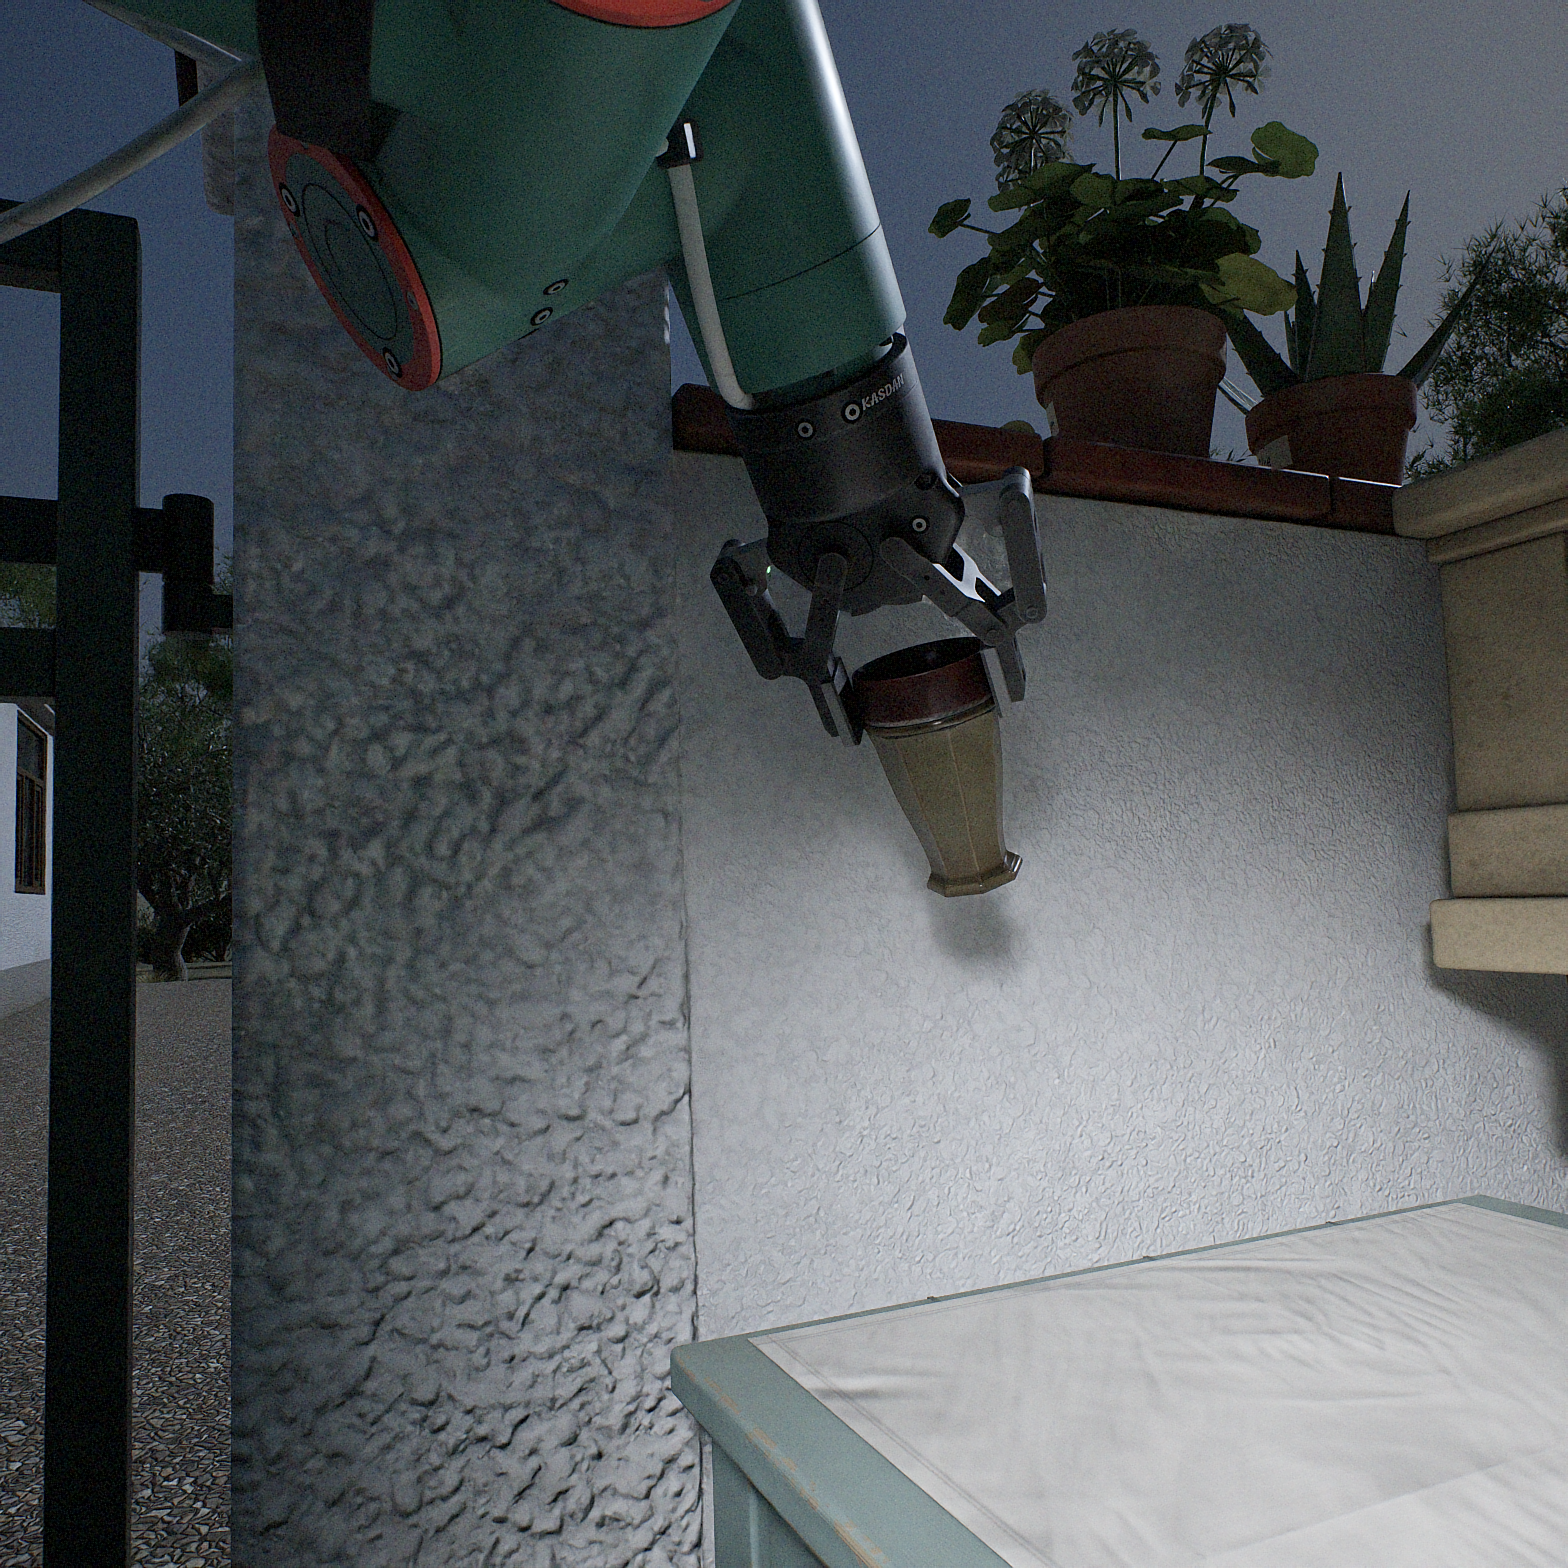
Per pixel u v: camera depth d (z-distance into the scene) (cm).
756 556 51.9
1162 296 83.1
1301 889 77.6
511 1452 54.4
